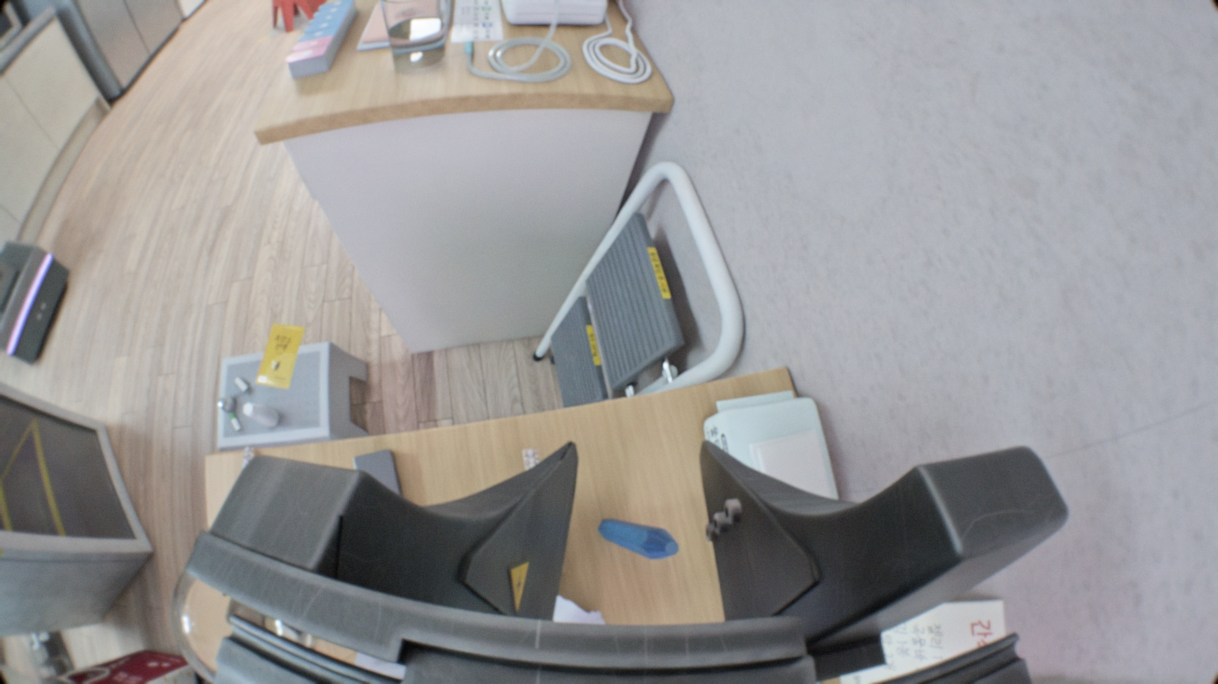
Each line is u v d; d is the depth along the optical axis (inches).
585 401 26.78
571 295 29.79
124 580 18.69
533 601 3.35
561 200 23.11
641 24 18.76
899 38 6.37
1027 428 5.33
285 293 37.43
